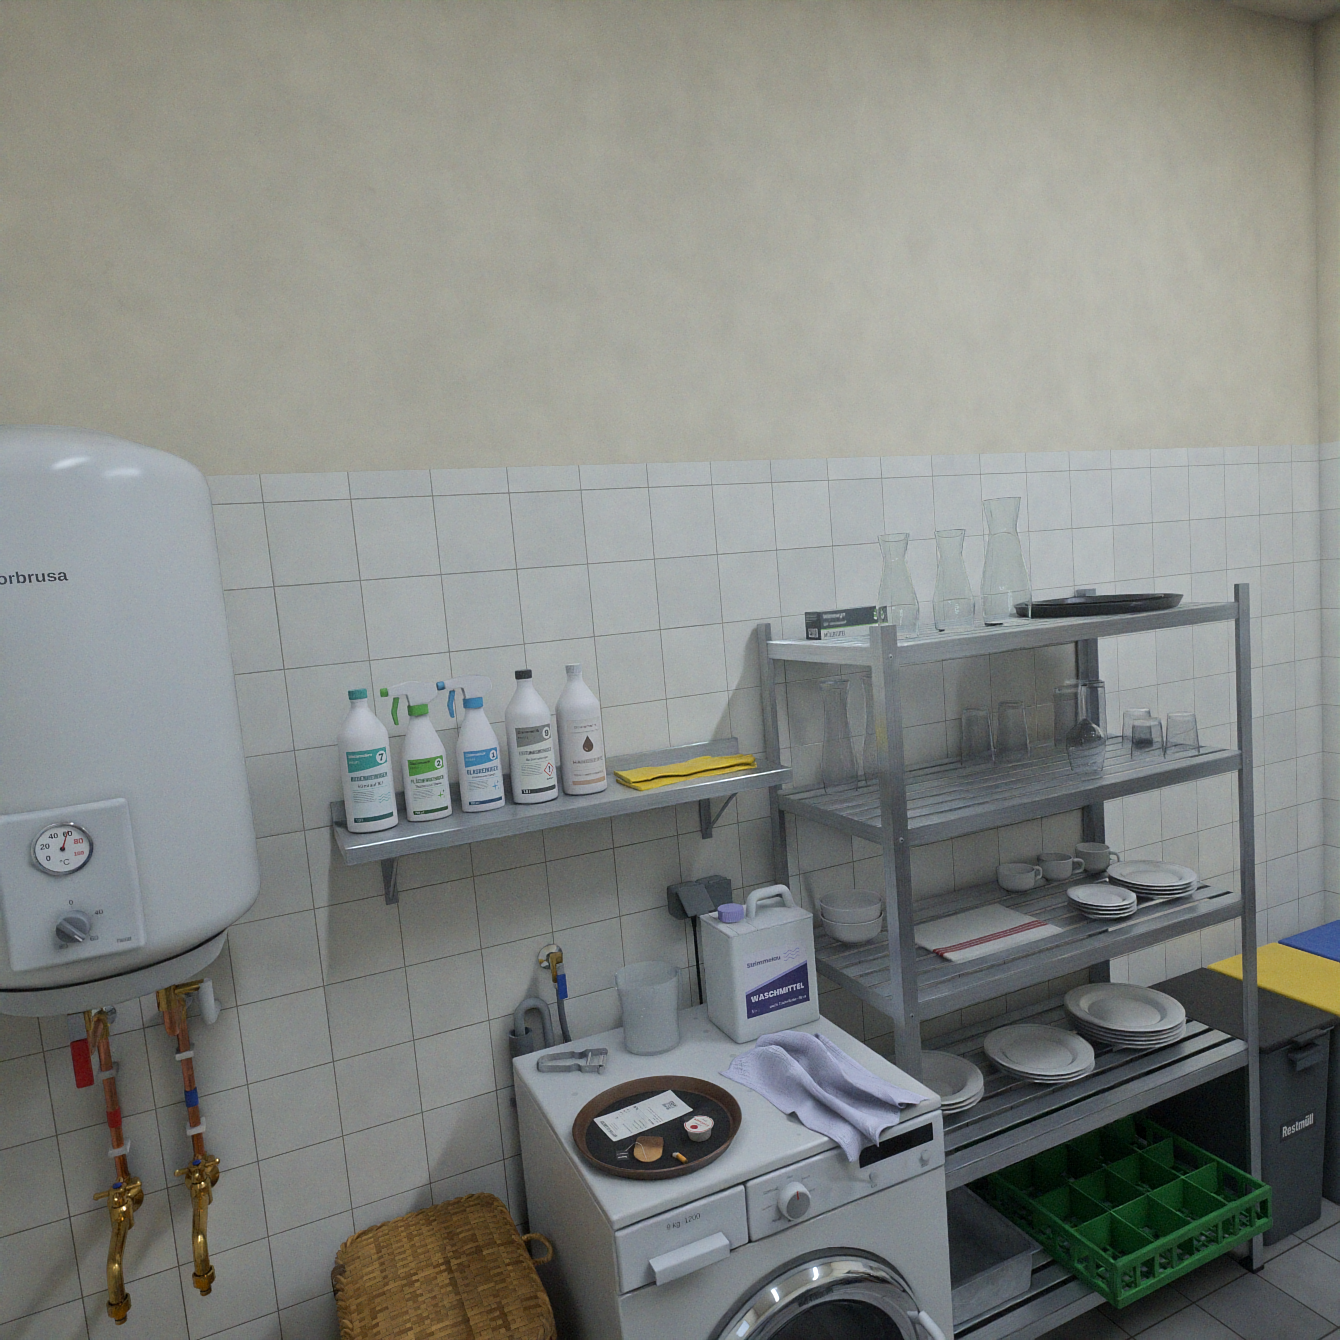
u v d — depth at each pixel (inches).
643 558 79.08
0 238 59.87
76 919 47.09
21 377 60.76
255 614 67.19
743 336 81.69
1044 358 95.69
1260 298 108.35
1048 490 96.92
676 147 78.14
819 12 82.84
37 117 60.29
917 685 91.56
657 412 78.85
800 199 83.17
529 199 73.42
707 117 79.10
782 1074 65.72
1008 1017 97.02
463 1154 75.79
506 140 72.43
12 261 60.20
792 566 85.03
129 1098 65.74
